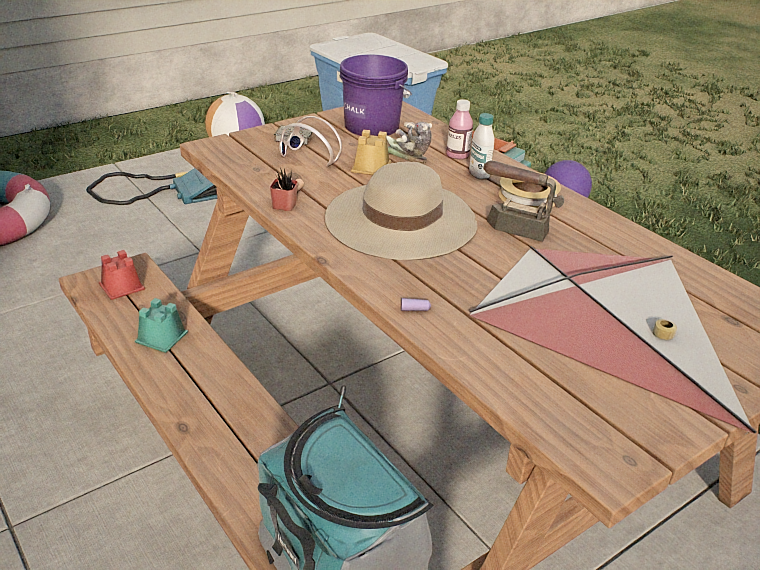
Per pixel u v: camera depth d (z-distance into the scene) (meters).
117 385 2.382
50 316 2.652
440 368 1.384
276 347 2.561
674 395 1.338
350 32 4.720
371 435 2.248
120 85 4.030
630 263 1.646
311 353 2.543
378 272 1.621
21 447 2.162
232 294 2.185
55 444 2.175
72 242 3.044
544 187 1.975
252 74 4.457
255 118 3.630
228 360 1.830
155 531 1.949
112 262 1.992
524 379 1.359
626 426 1.274
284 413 1.691
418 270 1.634
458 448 2.220
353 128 2.196
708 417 1.304
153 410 1.684
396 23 4.895
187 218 3.235
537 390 1.337
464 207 1.864
